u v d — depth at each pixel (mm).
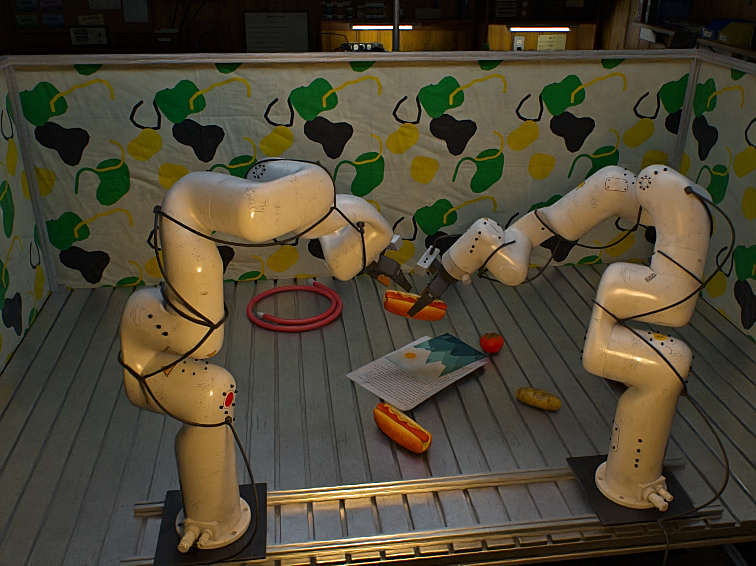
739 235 1915
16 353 1784
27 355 1776
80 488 1355
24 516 1289
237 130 1977
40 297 2001
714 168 2011
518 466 1428
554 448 1476
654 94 2092
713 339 1883
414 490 1350
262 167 1121
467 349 1823
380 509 1314
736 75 1894
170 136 1960
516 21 4683
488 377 1710
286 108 1969
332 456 1446
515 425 1544
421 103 2012
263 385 1670
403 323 1943
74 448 1461
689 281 1191
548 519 1268
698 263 1196
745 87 1860
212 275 1037
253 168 1133
